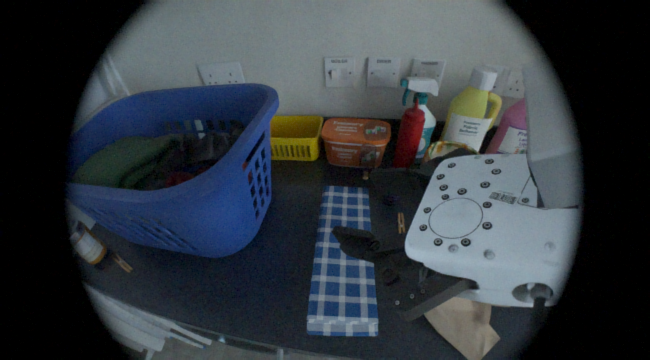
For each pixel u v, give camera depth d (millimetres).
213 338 841
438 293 119
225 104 512
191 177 462
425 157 518
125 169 376
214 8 540
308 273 433
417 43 542
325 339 350
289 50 602
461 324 340
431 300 119
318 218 526
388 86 626
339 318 359
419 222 145
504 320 341
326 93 677
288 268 442
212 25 573
